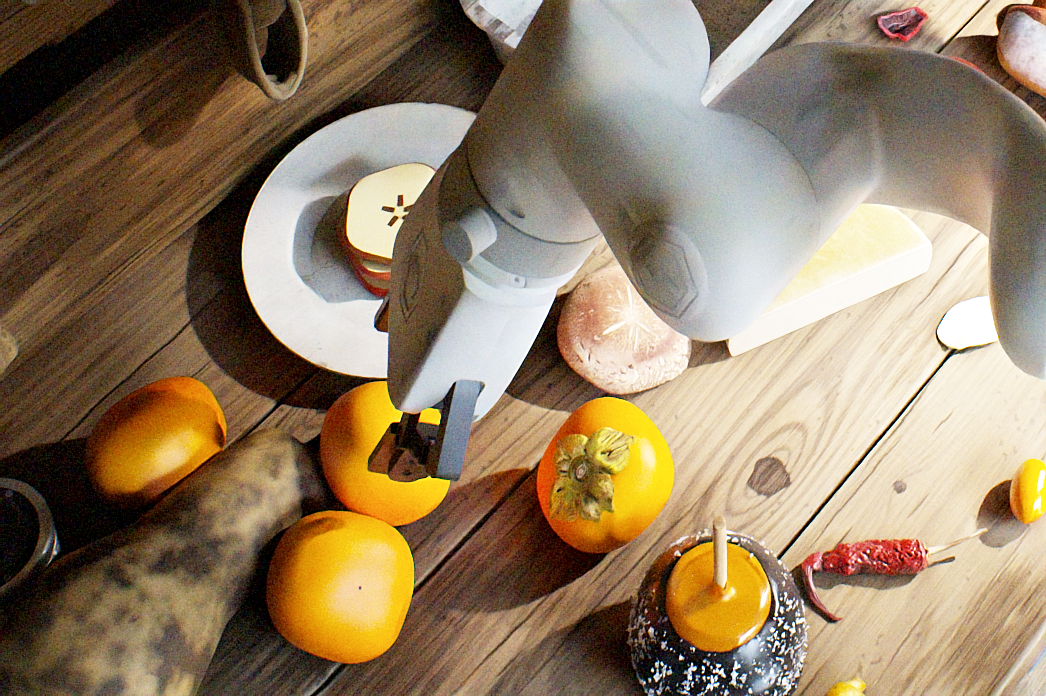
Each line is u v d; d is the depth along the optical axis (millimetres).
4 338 936
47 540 937
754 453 1031
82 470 1004
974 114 727
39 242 1000
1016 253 636
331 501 1001
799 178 723
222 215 1112
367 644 916
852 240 1089
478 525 1000
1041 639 976
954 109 740
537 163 745
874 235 1092
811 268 1074
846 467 1028
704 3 1232
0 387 1033
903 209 1140
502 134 753
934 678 956
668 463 971
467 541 990
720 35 1215
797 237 719
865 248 1086
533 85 730
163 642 865
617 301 1050
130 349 1052
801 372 1065
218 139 1081
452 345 811
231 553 912
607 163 713
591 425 963
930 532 1007
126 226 1052
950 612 979
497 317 802
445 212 805
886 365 1070
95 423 1022
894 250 1086
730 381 1059
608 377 1034
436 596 970
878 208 1107
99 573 871
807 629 969
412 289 853
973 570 994
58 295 1035
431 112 1146
